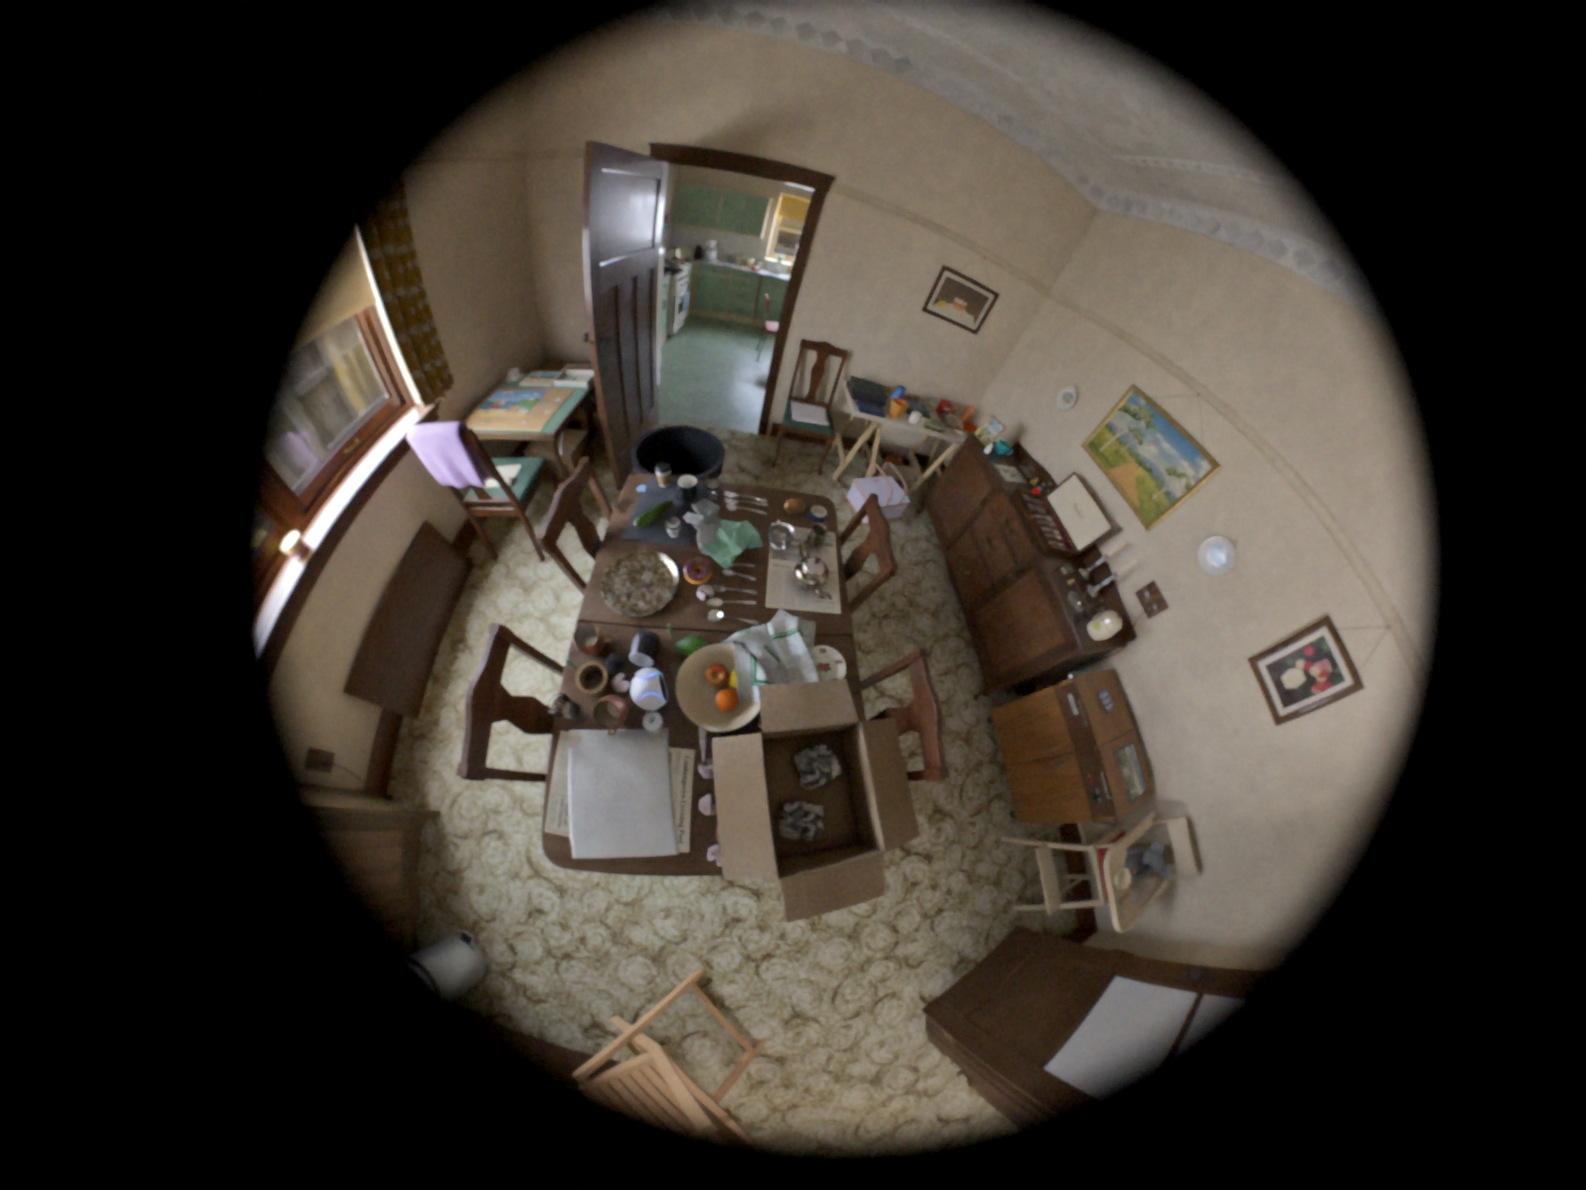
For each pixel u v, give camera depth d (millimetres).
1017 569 1810
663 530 1213
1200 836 871
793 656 1073
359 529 650
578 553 1763
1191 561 1232
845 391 2761
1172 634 1296
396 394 782
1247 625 935
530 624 1425
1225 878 665
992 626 2019
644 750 775
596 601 969
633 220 1129
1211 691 1049
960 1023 701
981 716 2018
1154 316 1283
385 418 754
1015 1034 544
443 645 1132
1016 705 1739
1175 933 730
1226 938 499
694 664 931
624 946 771
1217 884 684
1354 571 496
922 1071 616
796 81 829
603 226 927
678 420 2776
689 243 3823
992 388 2774
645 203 1147
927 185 1421
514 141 594
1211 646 1090
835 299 2084
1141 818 1198
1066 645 1480
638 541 1152
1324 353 494
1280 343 674
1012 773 1660
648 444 1964
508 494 1230
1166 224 1003
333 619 512
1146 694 1378
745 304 4527
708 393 3179
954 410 2928
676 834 679
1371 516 424
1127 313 1449
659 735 820
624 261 1227
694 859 659
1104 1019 425
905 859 1376
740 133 1059
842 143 1184
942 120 1048
